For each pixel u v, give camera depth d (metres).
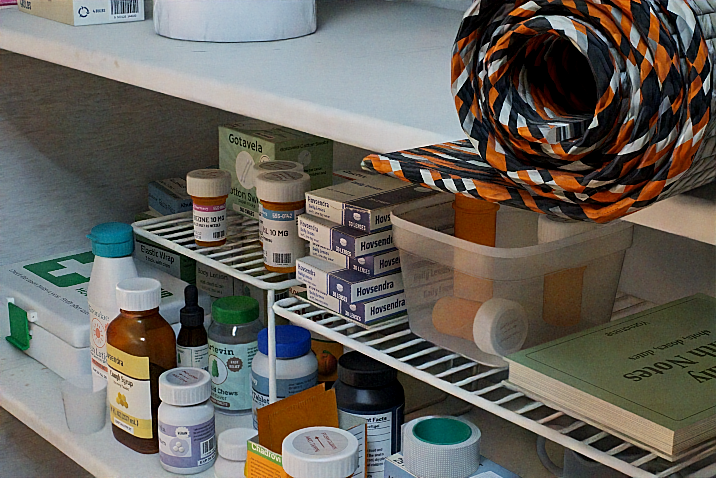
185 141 1.539
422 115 0.743
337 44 1.004
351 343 0.940
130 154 1.493
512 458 1.117
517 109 0.536
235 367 1.179
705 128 0.494
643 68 0.490
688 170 0.508
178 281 1.362
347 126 0.750
